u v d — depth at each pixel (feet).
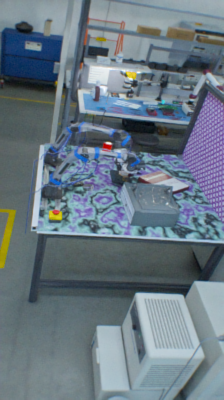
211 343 6.371
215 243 7.776
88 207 8.008
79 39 12.828
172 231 7.718
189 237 7.629
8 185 12.611
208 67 20.737
